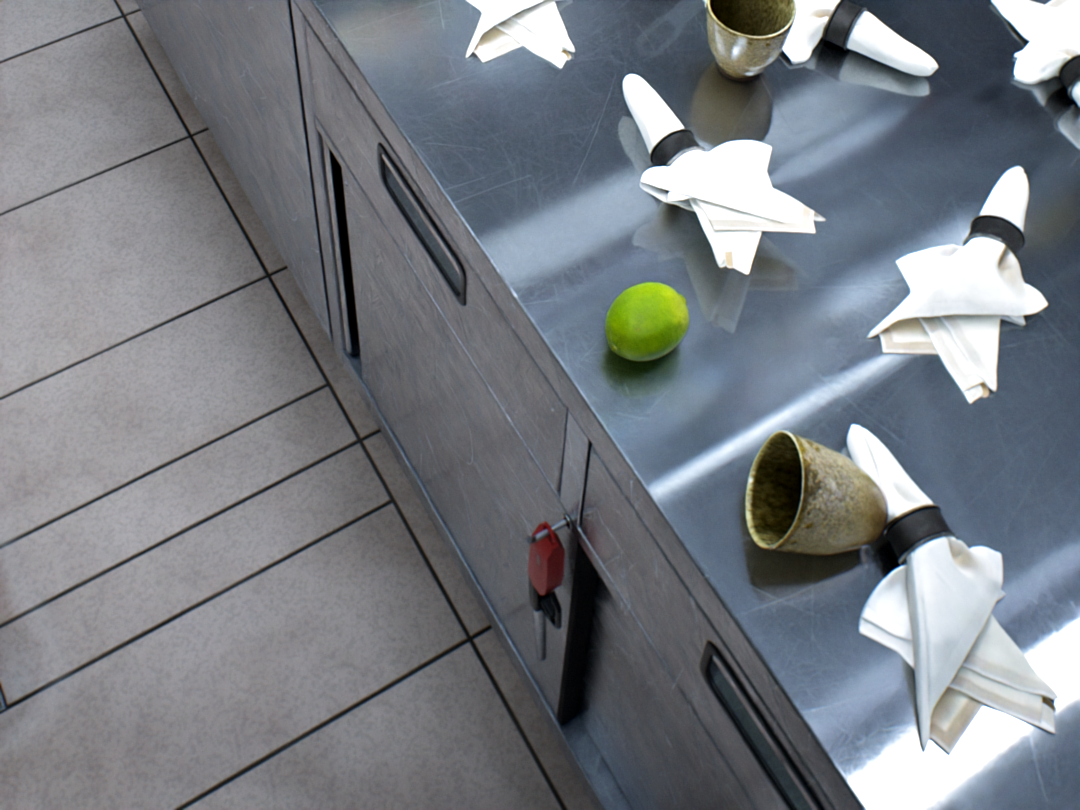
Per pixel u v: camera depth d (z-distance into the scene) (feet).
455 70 4.486
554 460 4.153
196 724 5.924
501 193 4.170
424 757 5.846
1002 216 4.003
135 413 6.851
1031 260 4.033
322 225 5.787
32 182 7.755
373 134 4.607
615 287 3.960
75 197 7.691
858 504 3.339
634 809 5.125
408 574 6.345
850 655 3.307
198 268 7.398
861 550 3.472
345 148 4.997
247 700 5.988
